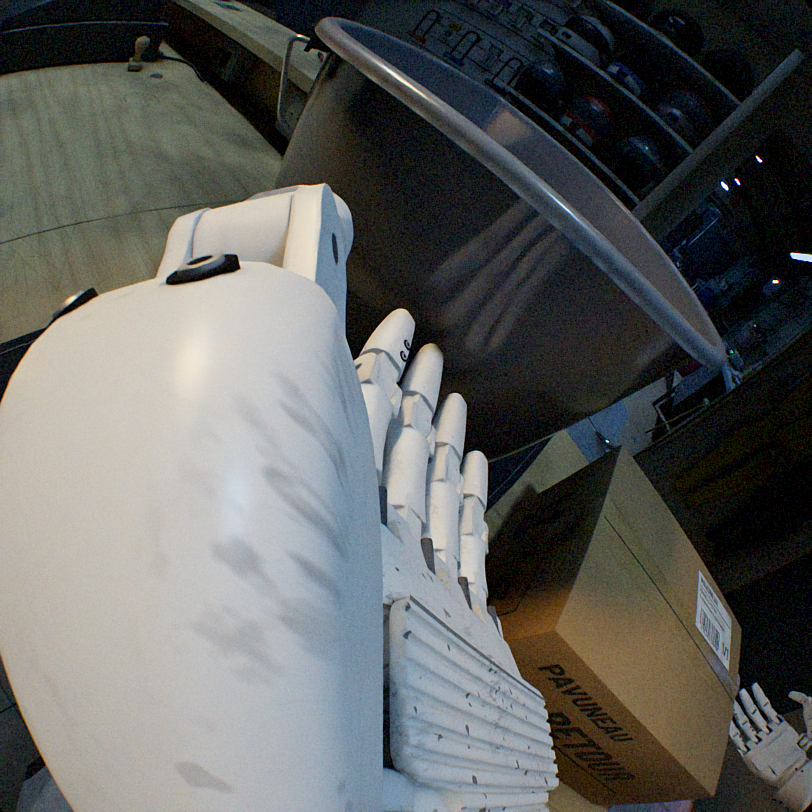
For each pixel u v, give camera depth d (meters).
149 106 0.495
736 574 1.764
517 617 0.241
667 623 0.257
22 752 0.435
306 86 0.471
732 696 0.260
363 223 0.152
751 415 1.701
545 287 0.136
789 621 1.159
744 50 1.001
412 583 0.067
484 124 0.333
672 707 0.211
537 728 0.075
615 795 0.242
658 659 0.231
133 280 0.333
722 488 1.827
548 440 0.553
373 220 0.149
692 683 0.237
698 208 11.127
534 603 0.241
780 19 0.631
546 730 0.078
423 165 0.126
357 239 0.158
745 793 0.598
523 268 0.133
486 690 0.061
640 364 0.162
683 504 2.082
